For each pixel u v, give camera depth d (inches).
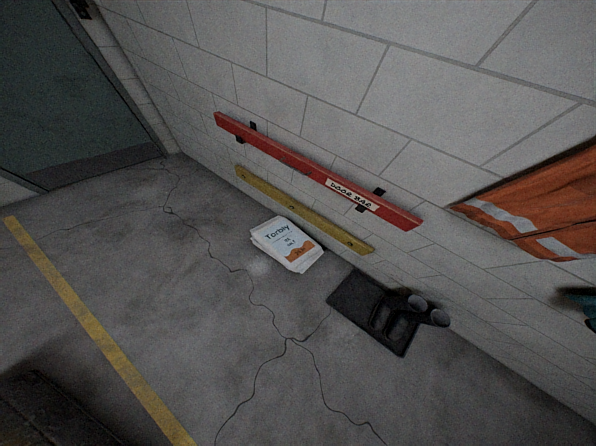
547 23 12.10
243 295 49.11
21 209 54.88
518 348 39.06
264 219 64.96
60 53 42.01
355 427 37.19
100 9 40.55
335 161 31.75
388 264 45.86
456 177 22.12
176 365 39.04
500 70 14.57
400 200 29.51
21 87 41.89
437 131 19.94
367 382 41.75
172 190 67.04
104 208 58.87
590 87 12.82
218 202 66.66
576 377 34.87
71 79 45.80
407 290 49.71
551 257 18.22
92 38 43.33
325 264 57.82
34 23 37.39
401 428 38.03
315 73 23.15
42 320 40.41
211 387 37.78
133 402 35.09
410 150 23.03
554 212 15.93
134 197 62.95
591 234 15.09
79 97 48.90
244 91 32.60
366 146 26.22
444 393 42.49
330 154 31.28
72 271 46.93
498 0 12.53
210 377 38.66
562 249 16.99
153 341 40.88
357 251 47.79
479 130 17.86
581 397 38.34
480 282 31.98
